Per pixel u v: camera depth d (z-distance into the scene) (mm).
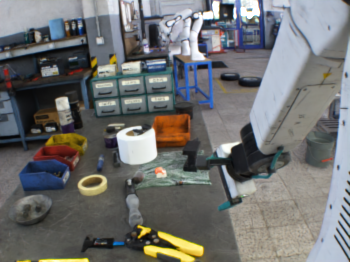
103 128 1635
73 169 1212
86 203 988
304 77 268
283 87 304
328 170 2495
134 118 1729
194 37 4012
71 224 891
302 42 236
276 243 1810
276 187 2384
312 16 208
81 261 709
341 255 187
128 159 1204
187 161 1114
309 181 2388
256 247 1811
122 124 1621
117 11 3789
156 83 1696
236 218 2104
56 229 874
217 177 1044
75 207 972
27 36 3555
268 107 363
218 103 4633
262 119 394
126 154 1198
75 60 3597
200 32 9760
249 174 548
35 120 3874
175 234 802
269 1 9604
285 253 1715
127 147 1177
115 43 3556
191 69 7522
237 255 700
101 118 1802
